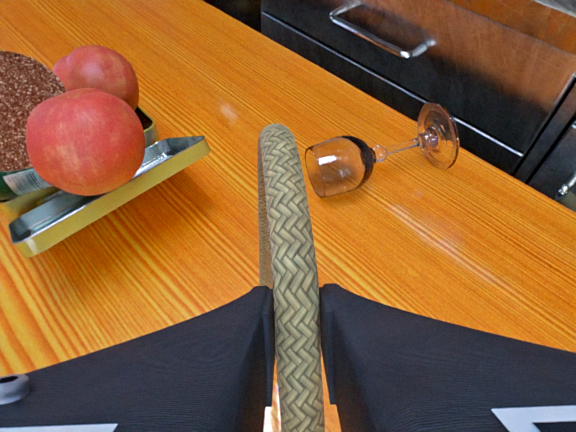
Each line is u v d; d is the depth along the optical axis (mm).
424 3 542
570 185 515
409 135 537
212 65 612
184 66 609
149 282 401
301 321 90
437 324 63
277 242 94
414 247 436
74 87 410
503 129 564
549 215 467
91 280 401
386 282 410
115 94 420
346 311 73
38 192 407
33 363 353
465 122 604
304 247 93
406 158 512
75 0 709
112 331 372
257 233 439
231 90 579
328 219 453
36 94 352
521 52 493
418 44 581
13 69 349
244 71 606
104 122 297
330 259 424
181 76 594
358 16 625
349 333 62
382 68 648
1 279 398
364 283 409
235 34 663
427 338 57
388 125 547
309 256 93
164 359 52
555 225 459
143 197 463
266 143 114
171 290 397
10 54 349
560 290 411
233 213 454
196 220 447
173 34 657
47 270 405
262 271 248
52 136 288
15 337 366
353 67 688
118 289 396
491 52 517
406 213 462
